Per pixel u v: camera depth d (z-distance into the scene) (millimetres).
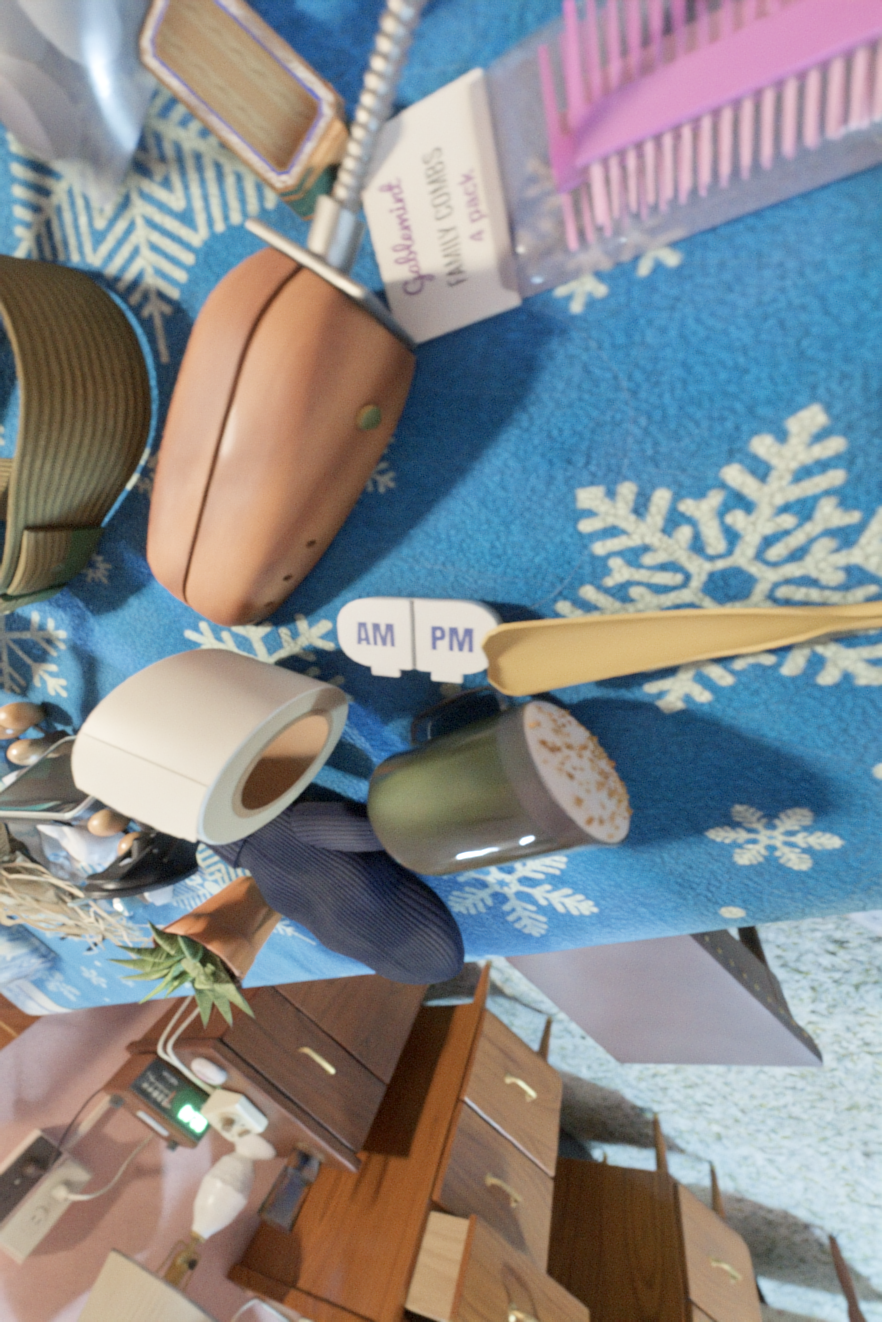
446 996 1517
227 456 180
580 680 196
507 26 141
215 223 191
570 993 659
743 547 178
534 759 166
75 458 230
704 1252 1141
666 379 164
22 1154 821
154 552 236
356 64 156
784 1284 1594
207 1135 1017
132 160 191
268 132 157
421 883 291
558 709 209
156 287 210
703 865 249
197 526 211
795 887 236
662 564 190
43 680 378
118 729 191
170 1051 878
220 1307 879
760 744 210
